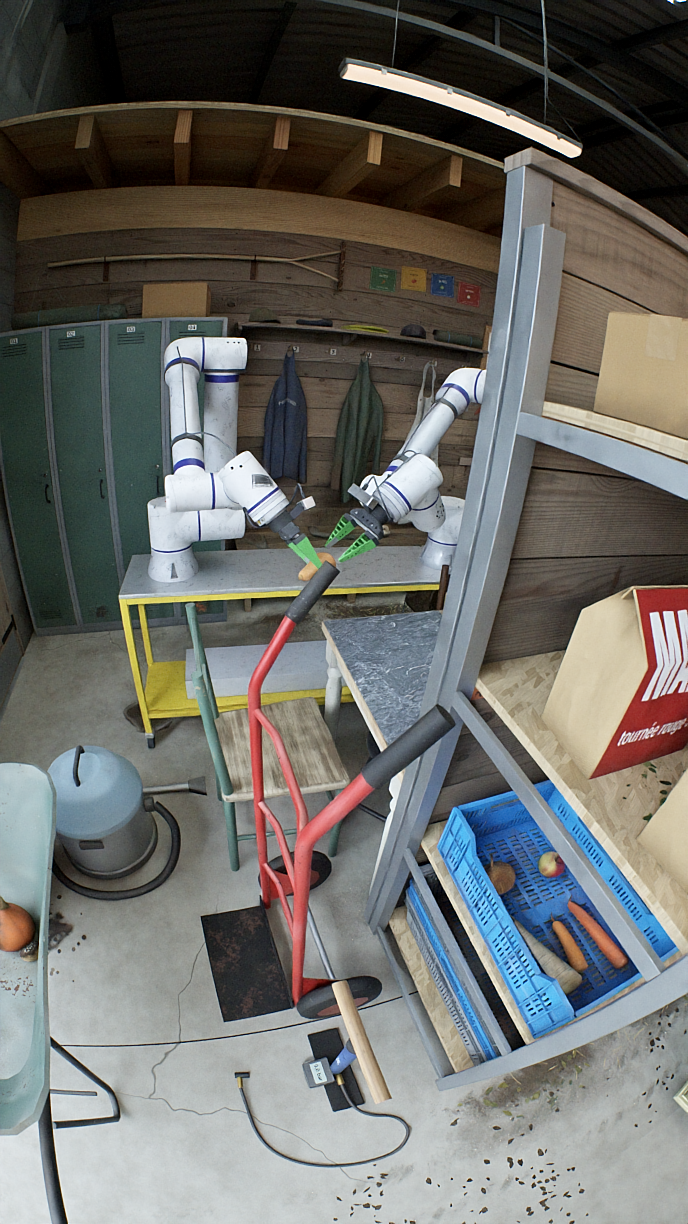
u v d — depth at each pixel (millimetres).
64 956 1067
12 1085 429
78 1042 830
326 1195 534
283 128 1459
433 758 865
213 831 1613
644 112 2673
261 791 1020
